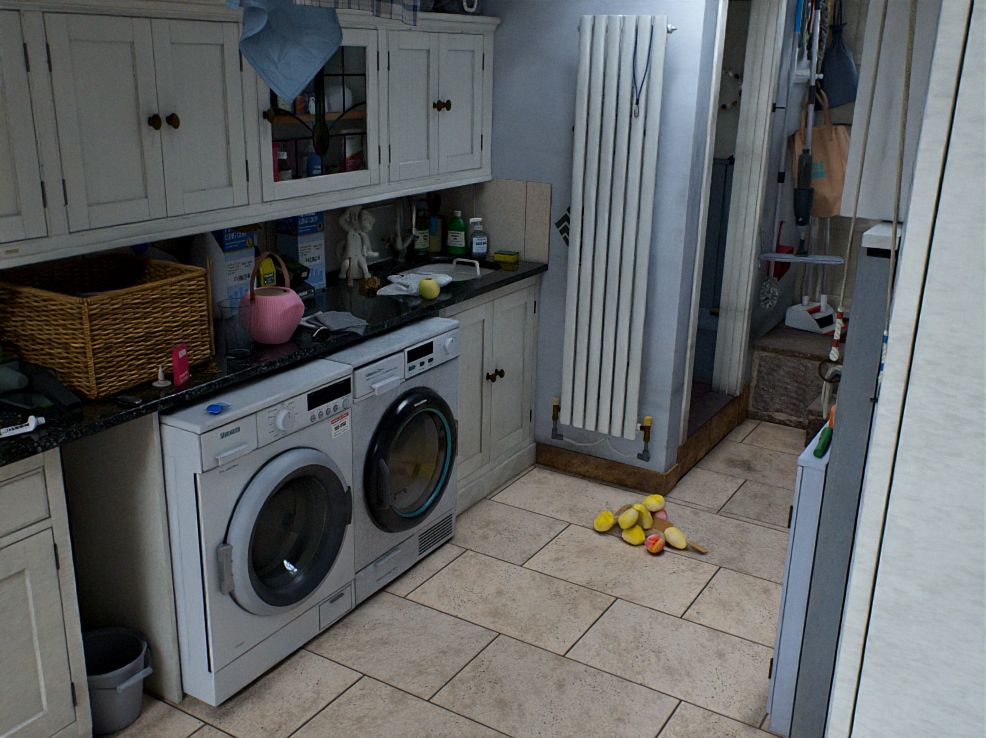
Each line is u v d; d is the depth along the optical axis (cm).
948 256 78.5
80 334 234.4
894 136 228.2
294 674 284.9
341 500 289.8
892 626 88.8
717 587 336.8
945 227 78.1
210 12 268.4
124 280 280.3
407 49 347.4
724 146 495.8
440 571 342.7
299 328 304.3
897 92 225.5
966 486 82.3
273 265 330.3
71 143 240.2
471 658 294.4
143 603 267.4
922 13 218.9
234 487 256.6
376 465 305.6
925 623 87.1
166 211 268.5
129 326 243.6
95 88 244.2
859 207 236.1
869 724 92.4
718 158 498.3
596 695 278.8
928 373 81.6
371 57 330.3
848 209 237.6
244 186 291.4
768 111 431.3
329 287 357.1
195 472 245.4
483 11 392.5
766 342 483.3
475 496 393.4
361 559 314.3
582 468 422.1
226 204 286.7
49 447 216.8
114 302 238.3
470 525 376.2
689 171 365.2
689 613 320.7
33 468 218.4
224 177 285.4
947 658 86.9
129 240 259.0
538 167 397.5
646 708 273.8
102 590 276.3
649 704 275.5
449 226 417.9
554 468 429.6
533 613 318.5
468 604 322.7
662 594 331.5
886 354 83.2
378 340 313.1
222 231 307.9
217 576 257.3
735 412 478.9
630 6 360.9
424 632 306.8
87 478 266.1
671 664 293.8
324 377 278.4
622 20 363.8
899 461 84.6
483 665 291.0
